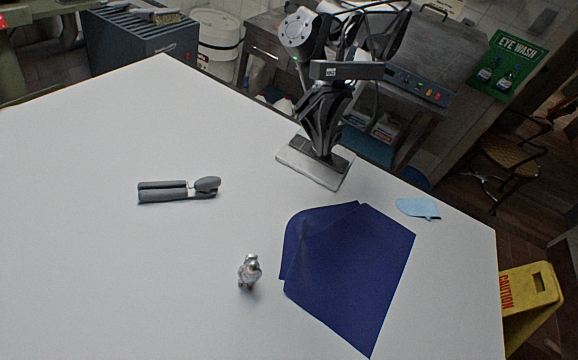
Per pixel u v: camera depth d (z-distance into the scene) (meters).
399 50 1.497
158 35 1.428
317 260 0.727
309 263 0.714
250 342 0.567
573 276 1.984
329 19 0.492
